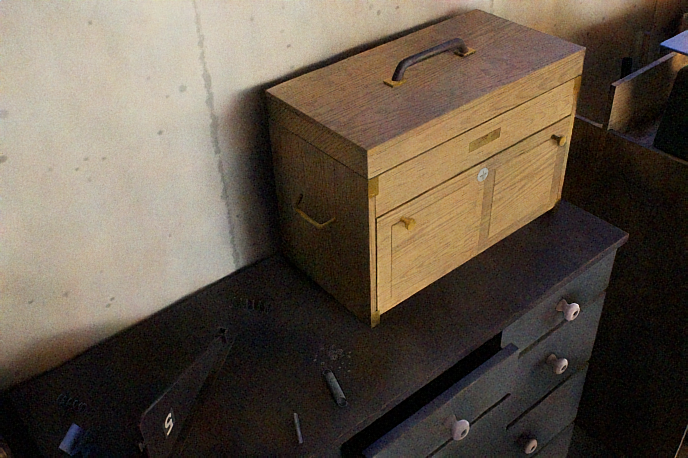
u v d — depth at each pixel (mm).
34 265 1014
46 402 1051
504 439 1389
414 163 1023
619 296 1501
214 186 1155
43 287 1039
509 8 1421
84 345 1134
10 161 924
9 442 1126
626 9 1698
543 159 1239
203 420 1016
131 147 1027
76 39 907
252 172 1192
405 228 1075
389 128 991
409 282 1150
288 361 1096
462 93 1063
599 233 1308
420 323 1148
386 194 1015
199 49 1025
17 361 1068
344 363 1089
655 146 1353
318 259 1188
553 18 1529
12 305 1020
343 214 1065
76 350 1128
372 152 956
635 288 1458
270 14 1074
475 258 1267
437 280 1226
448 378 1187
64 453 954
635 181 1353
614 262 1474
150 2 947
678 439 1534
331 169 1039
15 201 953
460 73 1114
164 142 1058
